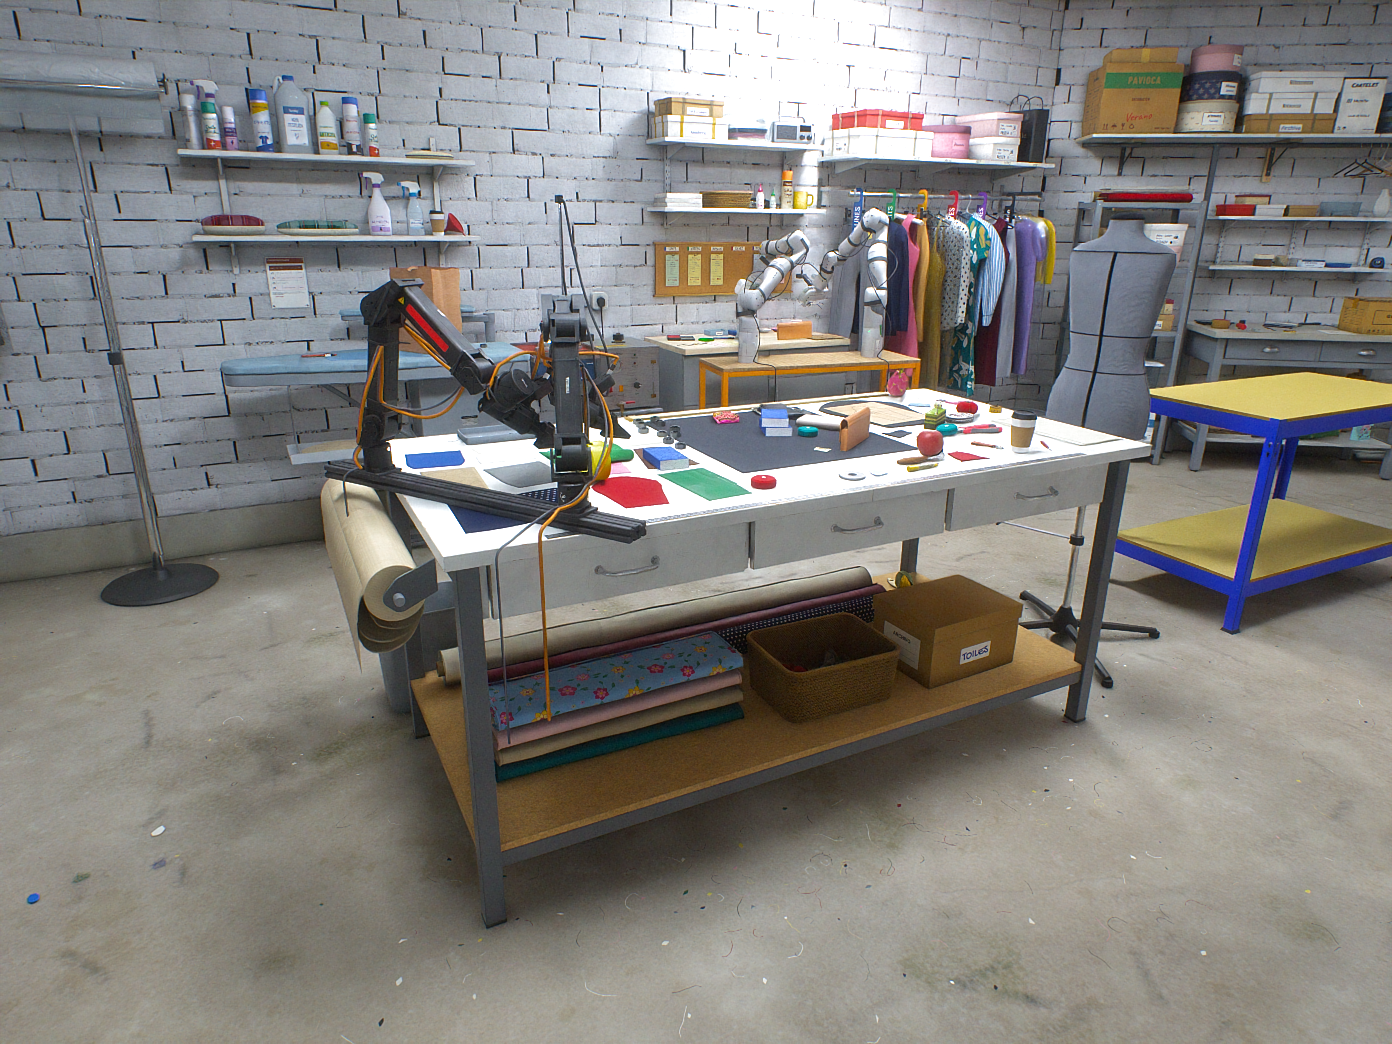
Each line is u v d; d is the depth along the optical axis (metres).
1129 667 3.095
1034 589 3.744
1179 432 5.803
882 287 4.216
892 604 2.622
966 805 2.353
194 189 3.602
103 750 2.549
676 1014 1.725
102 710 2.753
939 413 2.605
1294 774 2.503
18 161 3.322
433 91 3.904
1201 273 5.742
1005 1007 1.749
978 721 2.749
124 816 2.272
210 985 1.778
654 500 1.920
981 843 2.210
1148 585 3.799
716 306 4.865
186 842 2.180
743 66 4.533
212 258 3.703
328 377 3.527
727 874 2.095
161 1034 1.671
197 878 2.063
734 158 4.661
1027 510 2.376
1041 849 2.191
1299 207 5.386
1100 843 2.215
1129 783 2.454
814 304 5.160
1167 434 5.967
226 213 3.666
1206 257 5.705
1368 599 3.683
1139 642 3.281
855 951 1.879
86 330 3.573
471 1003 1.744
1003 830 2.258
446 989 1.775
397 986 1.780
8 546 3.655
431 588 1.685
